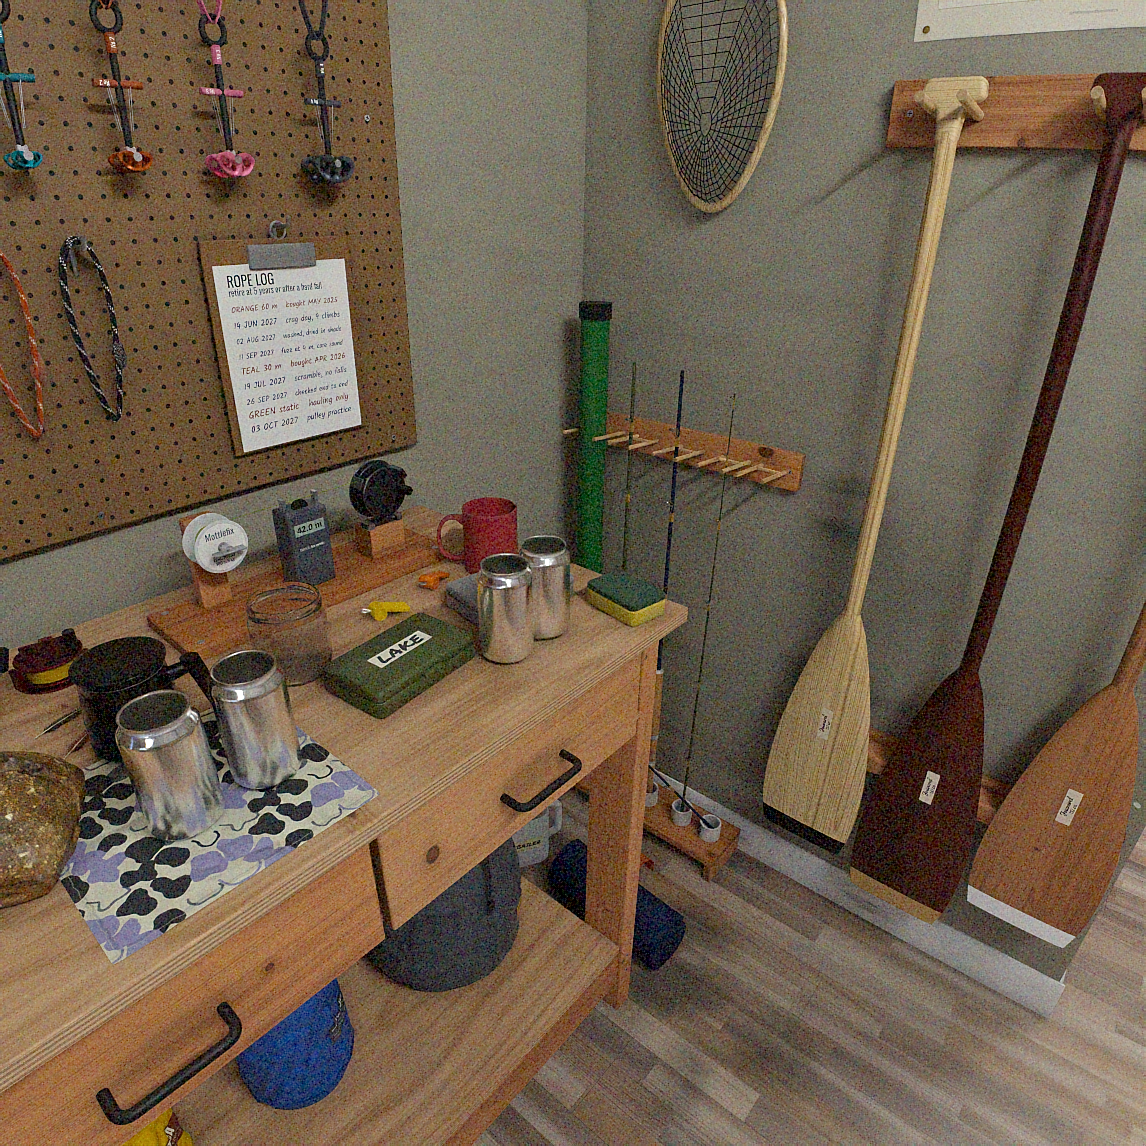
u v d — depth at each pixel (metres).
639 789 1.126
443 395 1.308
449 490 1.392
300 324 1.016
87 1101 0.495
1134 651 0.987
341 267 1.037
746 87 1.098
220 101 0.814
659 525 1.589
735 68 1.095
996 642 1.198
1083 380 0.992
